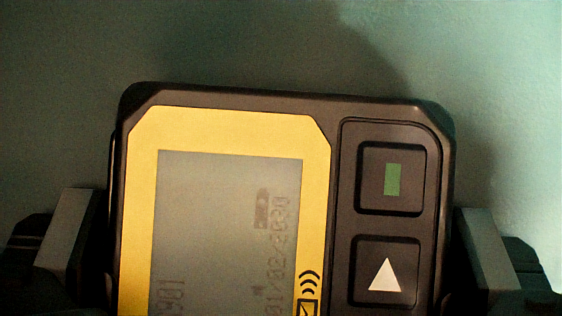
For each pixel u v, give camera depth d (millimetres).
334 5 242
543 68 244
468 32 243
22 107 239
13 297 183
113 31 240
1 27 239
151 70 240
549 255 244
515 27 243
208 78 240
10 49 239
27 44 239
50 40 239
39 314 168
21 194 239
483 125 243
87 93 239
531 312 188
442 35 243
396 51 242
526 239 244
